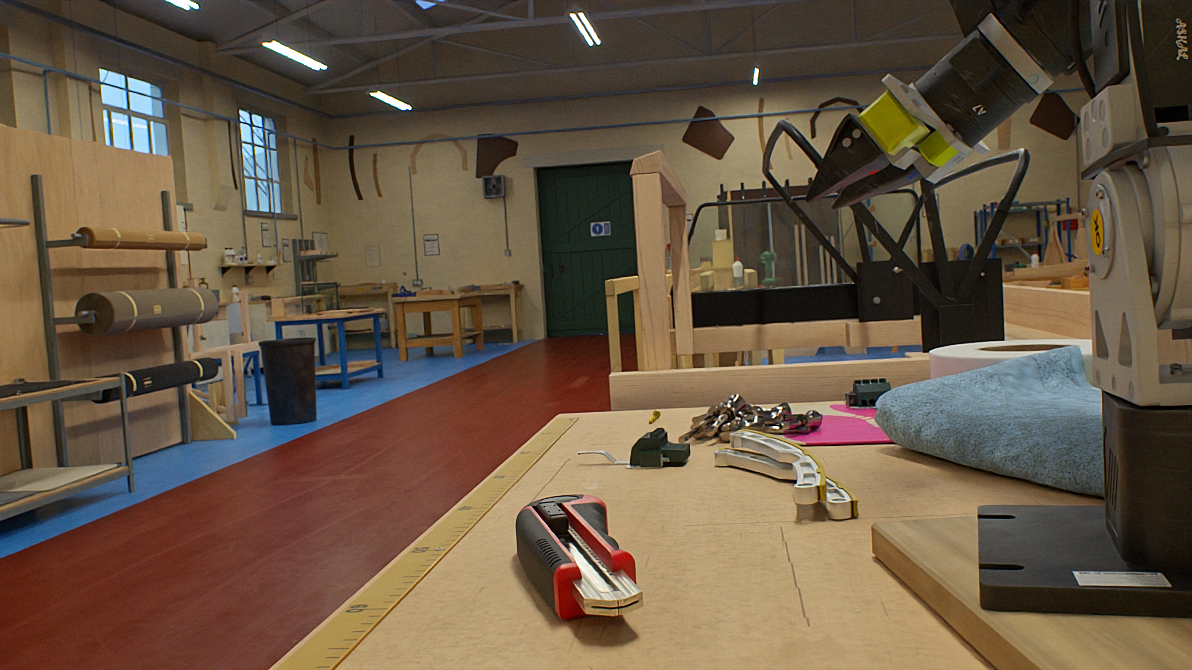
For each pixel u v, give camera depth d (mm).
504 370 11604
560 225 17000
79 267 6331
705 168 16278
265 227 14680
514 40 16507
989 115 661
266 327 13168
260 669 2897
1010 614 379
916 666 380
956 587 413
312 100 16623
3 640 3284
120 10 11399
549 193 16987
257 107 14720
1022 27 637
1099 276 426
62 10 10182
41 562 4252
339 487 5453
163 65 12213
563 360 12431
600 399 8468
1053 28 631
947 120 664
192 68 12464
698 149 16263
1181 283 390
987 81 646
